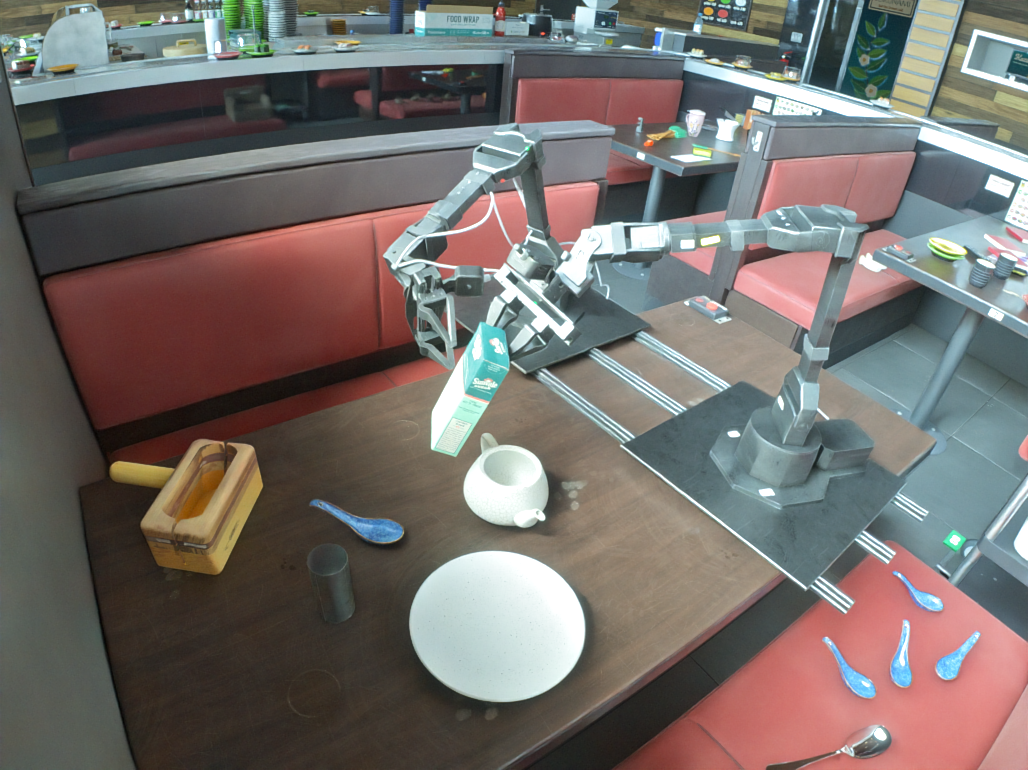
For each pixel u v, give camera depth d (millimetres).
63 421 961
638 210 4054
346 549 856
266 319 1393
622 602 819
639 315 1497
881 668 1044
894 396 2670
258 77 2738
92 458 1173
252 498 897
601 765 1308
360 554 851
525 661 725
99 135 2461
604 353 1300
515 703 691
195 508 865
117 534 829
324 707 665
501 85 3513
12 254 877
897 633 1108
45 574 553
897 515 2033
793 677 1029
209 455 891
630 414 1167
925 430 2449
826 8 6622
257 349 1421
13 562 466
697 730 949
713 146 3168
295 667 701
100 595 743
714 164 2847
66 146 2399
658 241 818
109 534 827
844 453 1000
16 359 726
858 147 2635
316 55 2818
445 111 3406
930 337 3208
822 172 2493
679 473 1002
